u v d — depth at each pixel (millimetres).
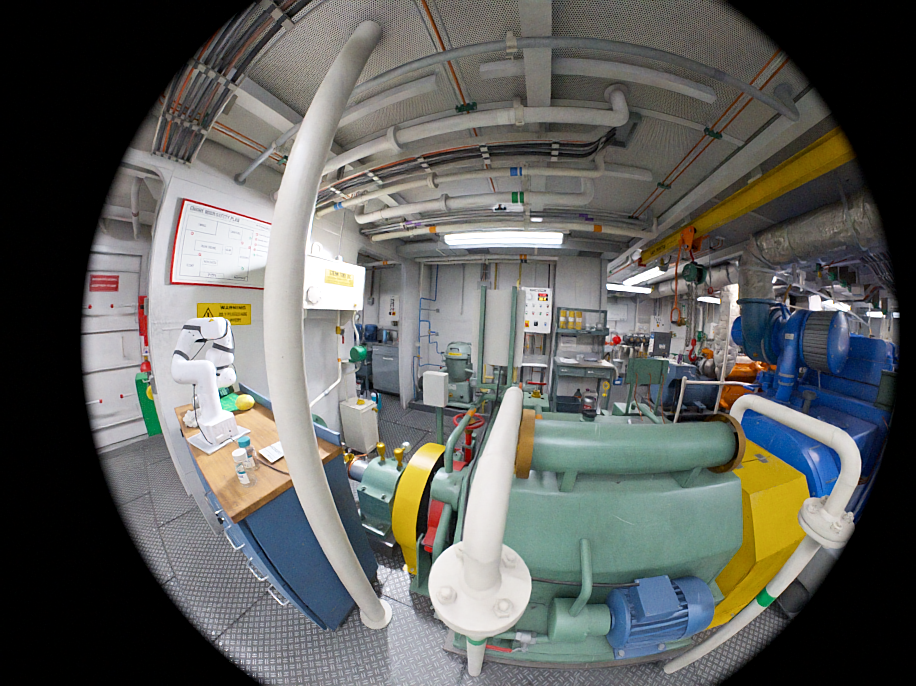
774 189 405
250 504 258
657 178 921
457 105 602
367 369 3156
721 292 2076
